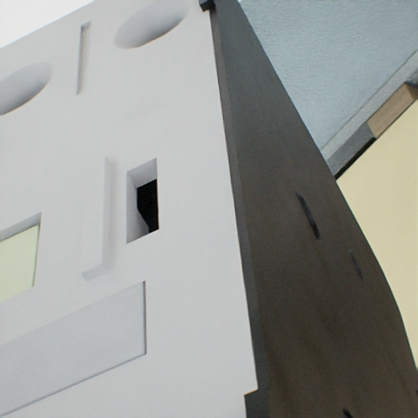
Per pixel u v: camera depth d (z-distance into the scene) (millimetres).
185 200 90
